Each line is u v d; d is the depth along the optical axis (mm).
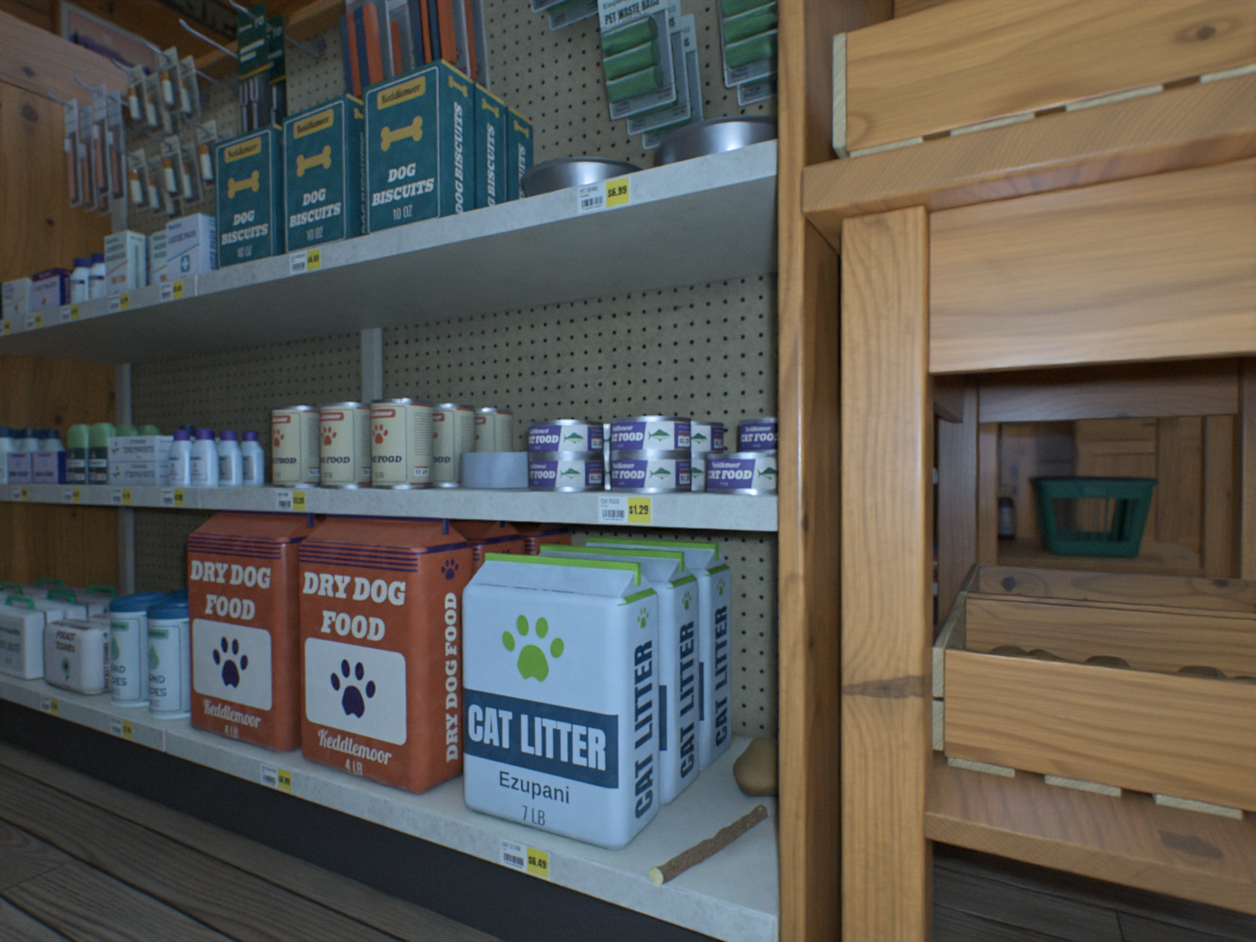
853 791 545
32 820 1010
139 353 1553
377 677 813
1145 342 468
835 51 526
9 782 1134
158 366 1667
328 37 1362
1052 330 493
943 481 1179
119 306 1136
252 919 784
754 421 746
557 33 1109
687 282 979
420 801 780
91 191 1593
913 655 522
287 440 973
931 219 529
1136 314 470
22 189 1572
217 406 1559
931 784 562
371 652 817
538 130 1130
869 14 782
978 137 473
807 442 564
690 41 954
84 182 1590
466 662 749
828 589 627
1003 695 583
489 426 1024
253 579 923
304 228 942
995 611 823
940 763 610
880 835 536
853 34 520
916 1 895
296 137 947
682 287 1014
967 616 838
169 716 1037
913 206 518
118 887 847
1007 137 464
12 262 1557
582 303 1096
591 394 1092
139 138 1686
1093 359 482
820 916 606
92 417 1691
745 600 978
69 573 1652
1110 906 799
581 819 683
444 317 1197
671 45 913
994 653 591
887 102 510
